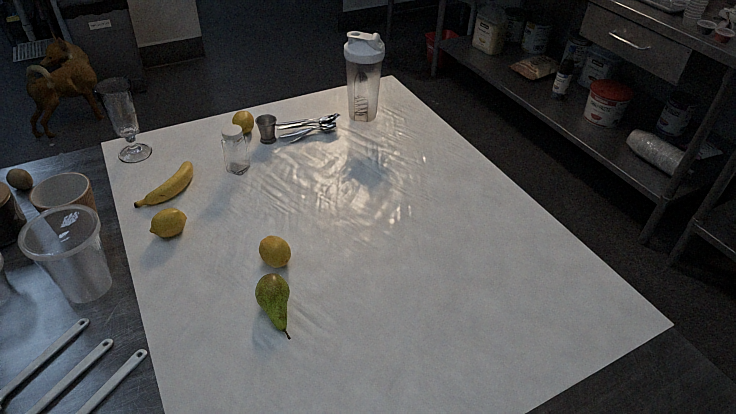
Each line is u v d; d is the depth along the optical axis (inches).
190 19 127.08
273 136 47.91
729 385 30.69
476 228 40.39
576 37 110.83
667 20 71.56
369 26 152.88
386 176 44.95
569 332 33.29
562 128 95.61
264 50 138.87
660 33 71.58
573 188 98.42
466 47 120.71
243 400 29.08
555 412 29.16
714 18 73.07
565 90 101.60
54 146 103.13
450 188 44.00
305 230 39.59
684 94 93.30
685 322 75.36
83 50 109.17
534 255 38.39
